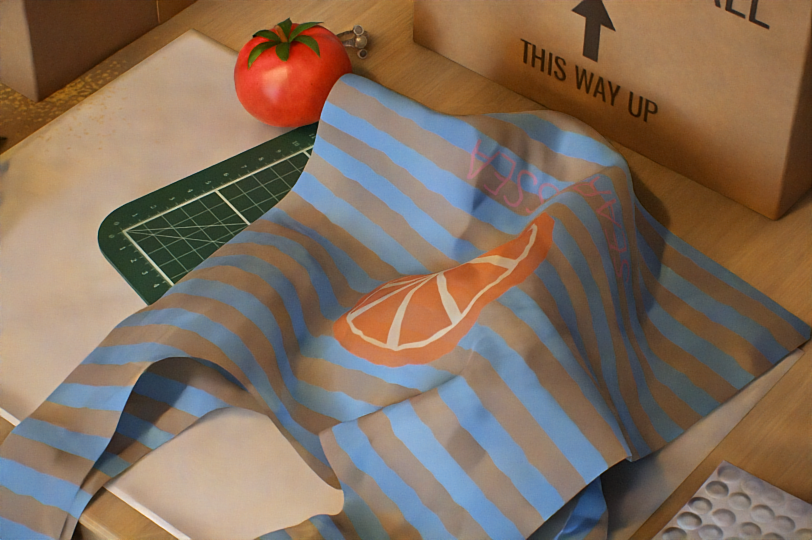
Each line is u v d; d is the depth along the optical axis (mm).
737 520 805
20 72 996
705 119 934
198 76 1019
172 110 999
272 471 827
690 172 960
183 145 979
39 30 978
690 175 961
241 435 841
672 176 964
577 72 973
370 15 1058
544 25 971
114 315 893
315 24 976
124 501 815
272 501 815
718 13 894
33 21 971
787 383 865
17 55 989
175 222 933
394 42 1041
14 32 979
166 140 982
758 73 897
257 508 812
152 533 803
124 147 977
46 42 986
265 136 984
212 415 849
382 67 1025
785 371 870
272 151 971
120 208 940
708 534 804
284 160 966
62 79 1008
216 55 1031
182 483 822
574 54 968
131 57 1030
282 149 972
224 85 1013
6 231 933
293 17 1056
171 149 977
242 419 848
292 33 974
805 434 844
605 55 954
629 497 818
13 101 1004
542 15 968
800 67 880
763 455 835
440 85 1015
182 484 821
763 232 936
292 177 957
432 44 1032
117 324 889
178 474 825
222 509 812
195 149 977
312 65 955
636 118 964
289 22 982
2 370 868
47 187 956
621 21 935
